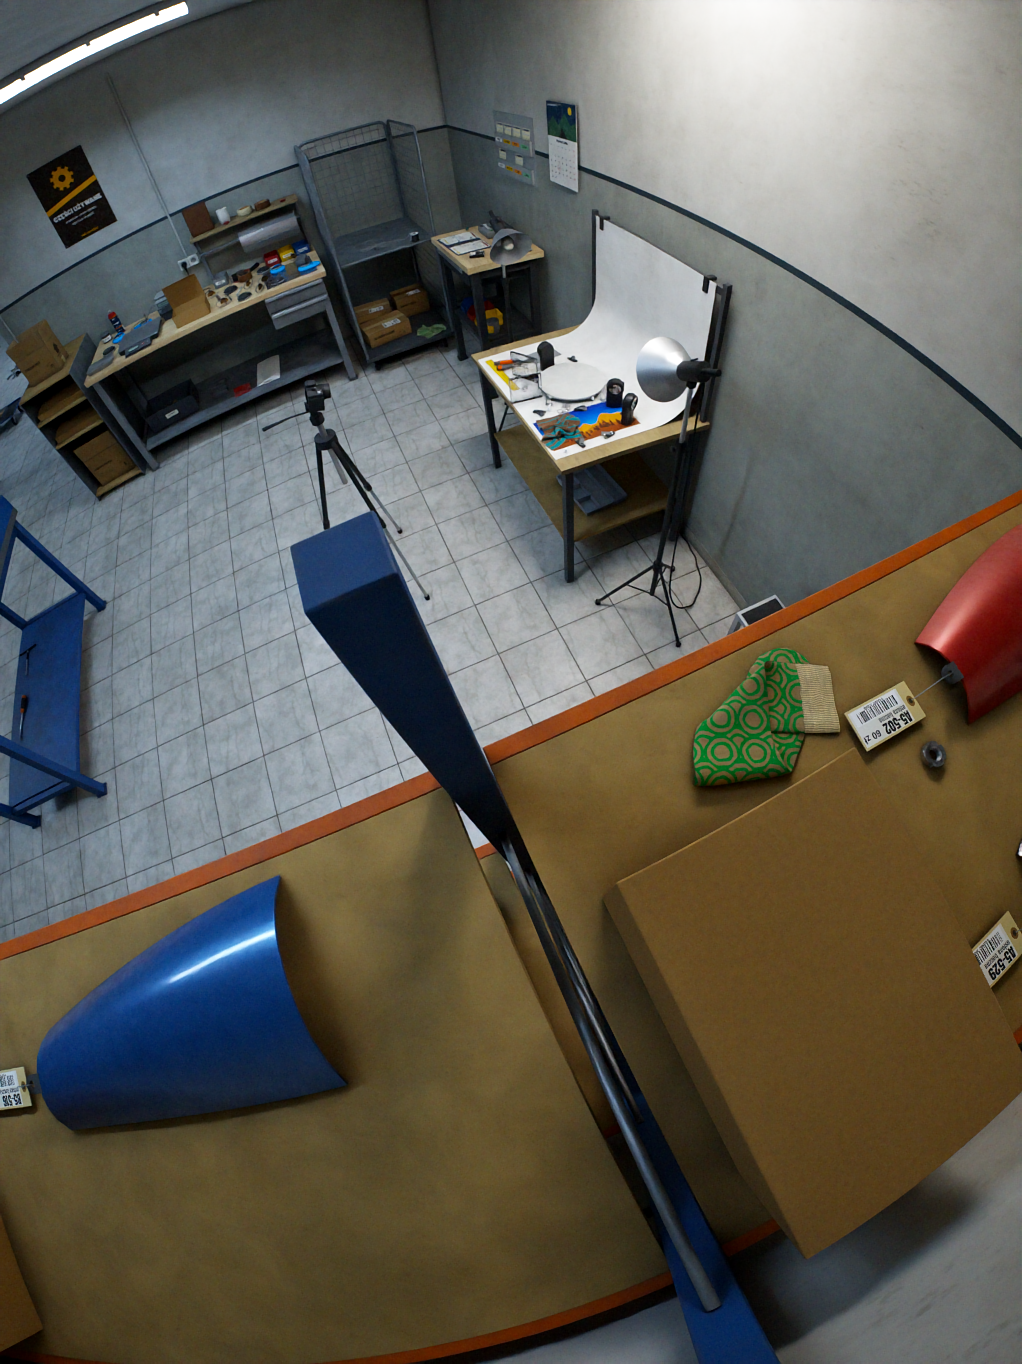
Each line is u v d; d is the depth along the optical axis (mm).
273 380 3474
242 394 3440
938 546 551
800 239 1190
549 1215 297
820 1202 191
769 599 1976
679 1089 338
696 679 497
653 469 2727
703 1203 290
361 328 3546
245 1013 344
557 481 2610
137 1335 215
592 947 397
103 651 2701
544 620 2542
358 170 2891
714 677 496
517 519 2850
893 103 698
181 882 438
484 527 2842
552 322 3004
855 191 942
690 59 1064
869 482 1429
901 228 897
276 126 2396
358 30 2040
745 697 471
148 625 2752
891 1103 212
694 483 2413
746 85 985
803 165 1022
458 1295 264
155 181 2323
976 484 1071
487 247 2665
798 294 1317
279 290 2849
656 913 281
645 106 1354
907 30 542
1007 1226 162
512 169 2387
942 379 1027
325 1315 250
